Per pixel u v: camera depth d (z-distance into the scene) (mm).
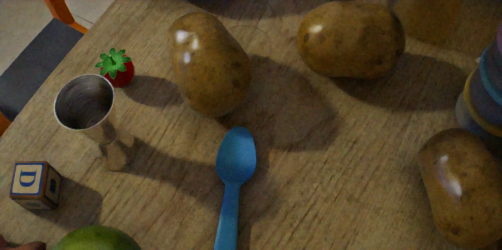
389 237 379
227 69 380
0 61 1537
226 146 416
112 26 491
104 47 479
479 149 334
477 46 463
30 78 1105
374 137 421
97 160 421
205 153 420
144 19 493
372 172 406
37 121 442
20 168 382
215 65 378
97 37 486
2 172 418
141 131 433
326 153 416
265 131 428
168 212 397
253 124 432
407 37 470
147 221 394
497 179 320
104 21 495
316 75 453
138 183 410
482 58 363
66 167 419
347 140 421
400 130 423
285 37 475
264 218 391
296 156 416
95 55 475
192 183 408
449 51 461
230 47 389
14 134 437
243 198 400
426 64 455
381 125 426
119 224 393
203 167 414
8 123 763
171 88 453
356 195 397
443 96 437
